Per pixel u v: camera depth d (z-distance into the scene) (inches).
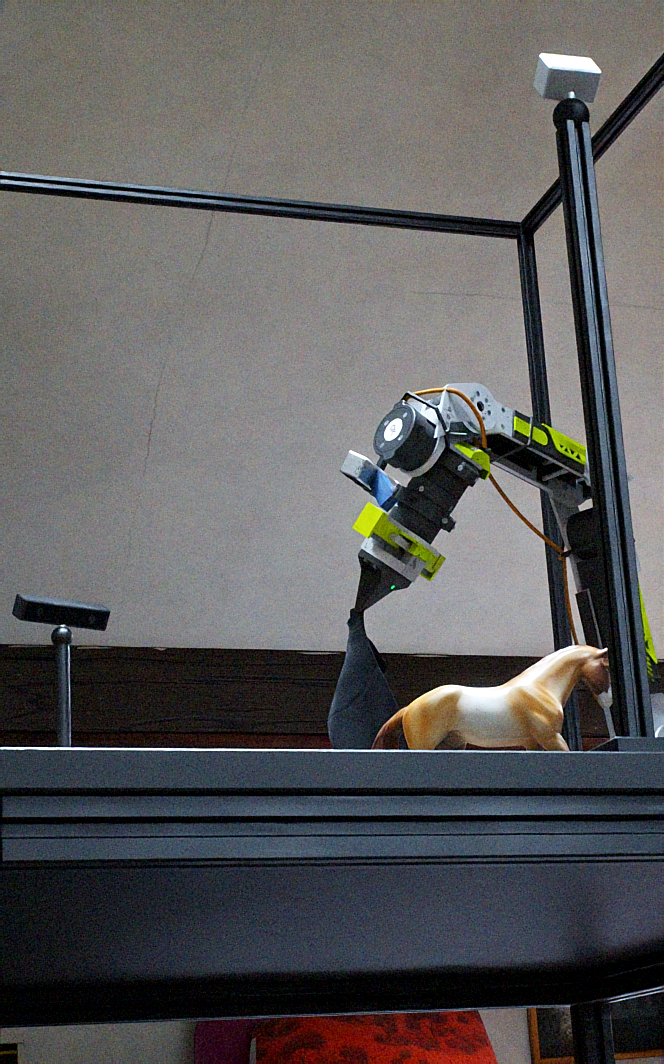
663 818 49.96
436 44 132.48
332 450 160.11
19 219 136.92
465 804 48.12
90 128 132.37
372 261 145.79
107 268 141.63
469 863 48.79
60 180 104.95
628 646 51.81
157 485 159.37
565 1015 208.85
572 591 179.90
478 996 97.09
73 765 44.99
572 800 49.05
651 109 140.00
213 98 132.40
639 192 145.59
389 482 84.19
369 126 136.53
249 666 176.92
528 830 48.82
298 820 46.96
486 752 48.29
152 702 173.08
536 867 61.61
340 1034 186.95
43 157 133.42
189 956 80.89
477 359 155.42
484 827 48.48
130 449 155.74
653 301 154.24
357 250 144.72
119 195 105.82
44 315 143.82
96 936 72.25
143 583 168.04
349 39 130.90
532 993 98.38
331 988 94.89
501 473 166.02
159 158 135.26
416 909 70.18
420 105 136.00
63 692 95.29
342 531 167.79
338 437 159.10
